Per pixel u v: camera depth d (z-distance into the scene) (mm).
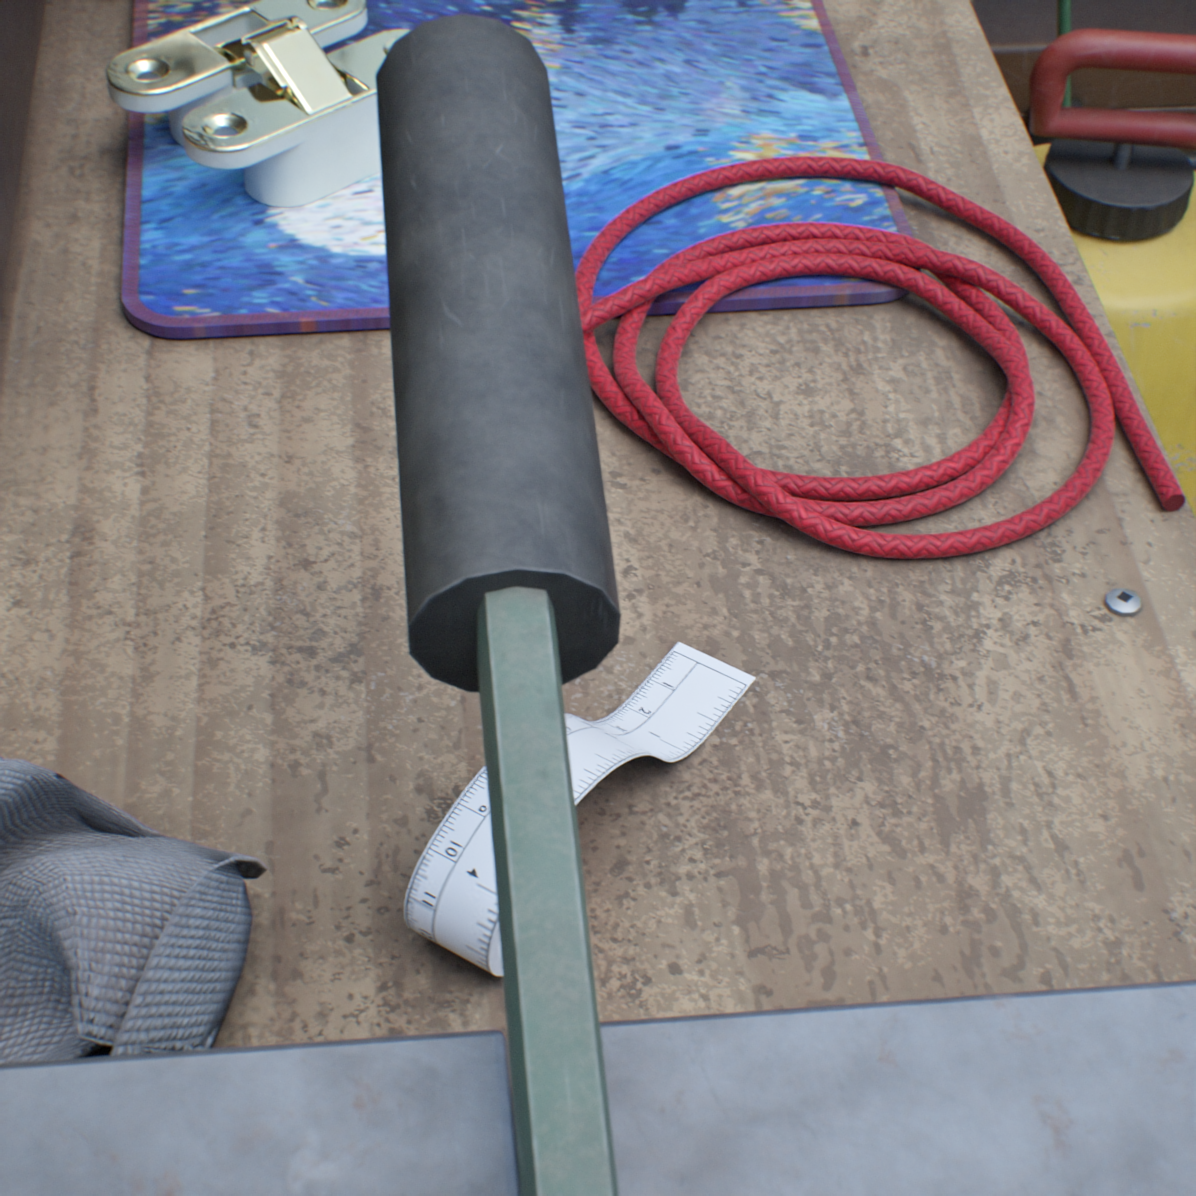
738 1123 298
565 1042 263
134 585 474
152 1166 291
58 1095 298
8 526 486
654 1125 298
